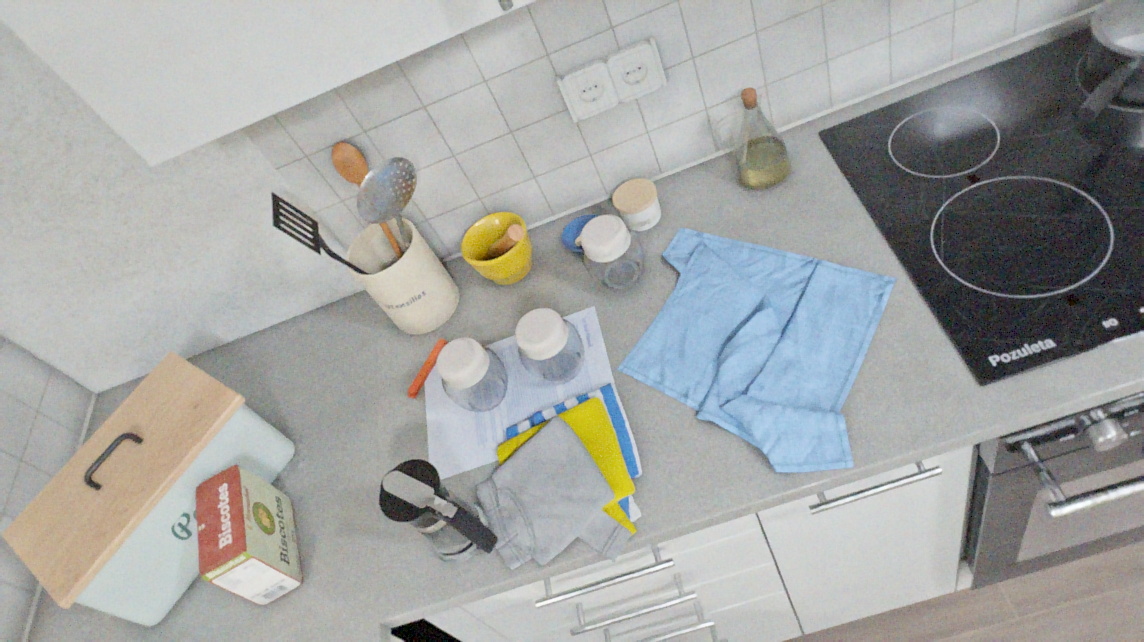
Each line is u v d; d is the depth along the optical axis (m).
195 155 1.158
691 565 1.158
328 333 1.383
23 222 1.194
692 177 1.307
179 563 1.124
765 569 1.223
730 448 0.993
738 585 1.256
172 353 1.228
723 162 1.304
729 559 1.167
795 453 0.954
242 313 1.418
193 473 1.099
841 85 1.256
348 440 1.218
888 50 1.221
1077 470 1.038
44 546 1.068
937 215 1.090
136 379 1.490
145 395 1.188
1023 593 1.574
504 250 1.246
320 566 1.096
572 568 0.992
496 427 1.136
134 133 0.753
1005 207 1.061
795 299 1.093
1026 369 0.920
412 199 1.278
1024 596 1.570
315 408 1.283
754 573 1.228
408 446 1.171
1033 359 0.924
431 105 1.154
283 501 1.155
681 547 1.102
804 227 1.165
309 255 1.342
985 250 1.032
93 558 1.024
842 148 1.225
